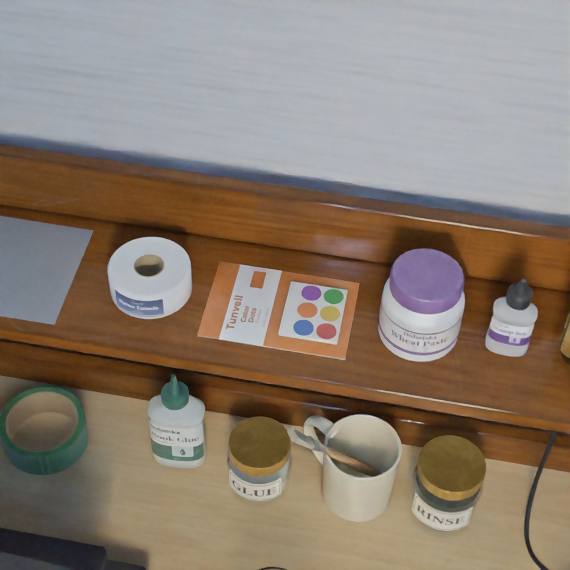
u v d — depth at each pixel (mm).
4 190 1097
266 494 1217
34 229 1094
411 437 1279
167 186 1050
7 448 1243
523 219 1057
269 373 989
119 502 1238
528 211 1048
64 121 1076
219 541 1209
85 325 1018
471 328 1024
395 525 1226
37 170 1067
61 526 1217
